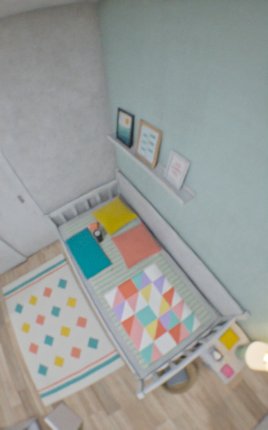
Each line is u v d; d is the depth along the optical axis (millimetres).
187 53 558
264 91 413
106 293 1510
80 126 1409
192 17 429
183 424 1077
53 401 1243
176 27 508
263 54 342
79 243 1846
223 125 634
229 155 689
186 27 477
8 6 431
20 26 635
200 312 1381
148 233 1810
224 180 788
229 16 337
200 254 1333
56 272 2163
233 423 999
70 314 1847
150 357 1171
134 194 1859
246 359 863
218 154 742
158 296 1473
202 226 1141
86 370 1472
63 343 1646
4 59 726
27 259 2285
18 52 743
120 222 1883
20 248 2083
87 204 2111
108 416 1174
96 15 790
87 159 1714
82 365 1505
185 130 844
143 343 1240
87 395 1310
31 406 1187
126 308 1425
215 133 693
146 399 1275
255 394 1138
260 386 1178
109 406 1241
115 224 1865
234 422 1003
